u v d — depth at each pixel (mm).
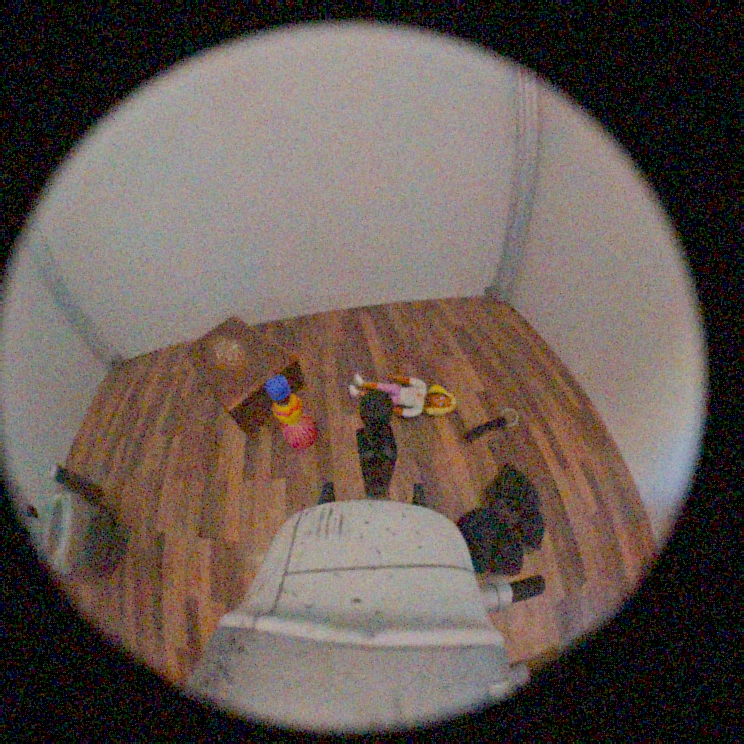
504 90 140
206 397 351
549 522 176
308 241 367
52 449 229
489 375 330
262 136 218
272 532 213
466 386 321
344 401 324
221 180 257
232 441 293
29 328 187
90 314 347
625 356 189
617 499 157
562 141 146
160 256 321
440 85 160
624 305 175
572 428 246
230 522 219
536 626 99
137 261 311
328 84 165
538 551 158
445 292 473
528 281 380
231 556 192
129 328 410
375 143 249
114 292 336
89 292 310
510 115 178
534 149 204
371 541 56
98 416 341
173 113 141
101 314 359
